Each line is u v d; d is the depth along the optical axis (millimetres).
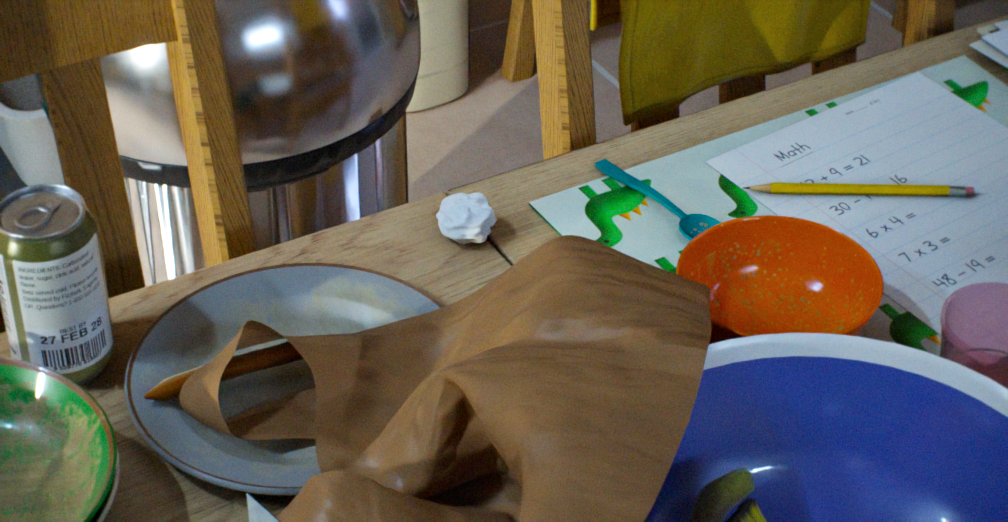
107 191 1413
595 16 1556
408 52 1872
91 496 1118
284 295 1298
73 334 1215
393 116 1882
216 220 1444
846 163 1439
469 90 2890
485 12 3065
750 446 1136
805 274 1307
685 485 1124
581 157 1449
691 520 1070
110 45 1361
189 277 1337
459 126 2817
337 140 1824
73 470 1151
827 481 1139
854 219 1385
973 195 1408
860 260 1275
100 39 1356
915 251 1356
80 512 1120
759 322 1288
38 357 1222
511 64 2889
